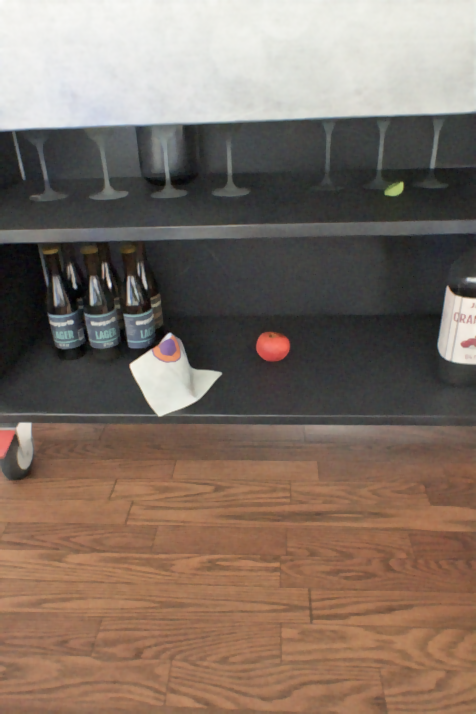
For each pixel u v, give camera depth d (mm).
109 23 546
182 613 744
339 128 1046
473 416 868
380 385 961
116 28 547
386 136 1047
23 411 932
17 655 700
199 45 550
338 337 1136
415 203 809
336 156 1071
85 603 764
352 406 906
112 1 536
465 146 1047
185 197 912
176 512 915
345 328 1173
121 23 545
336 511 902
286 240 1161
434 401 909
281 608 745
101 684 662
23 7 544
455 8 521
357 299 1217
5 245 1057
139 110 584
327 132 1051
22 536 881
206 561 821
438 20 526
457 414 873
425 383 961
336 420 888
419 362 1028
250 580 788
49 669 681
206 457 1041
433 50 539
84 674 674
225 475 993
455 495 925
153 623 733
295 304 1233
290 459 1026
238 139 1067
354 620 725
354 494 936
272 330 1178
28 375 1043
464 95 557
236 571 803
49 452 1074
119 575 805
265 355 1024
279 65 554
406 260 1166
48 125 597
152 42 551
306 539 852
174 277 1220
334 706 629
